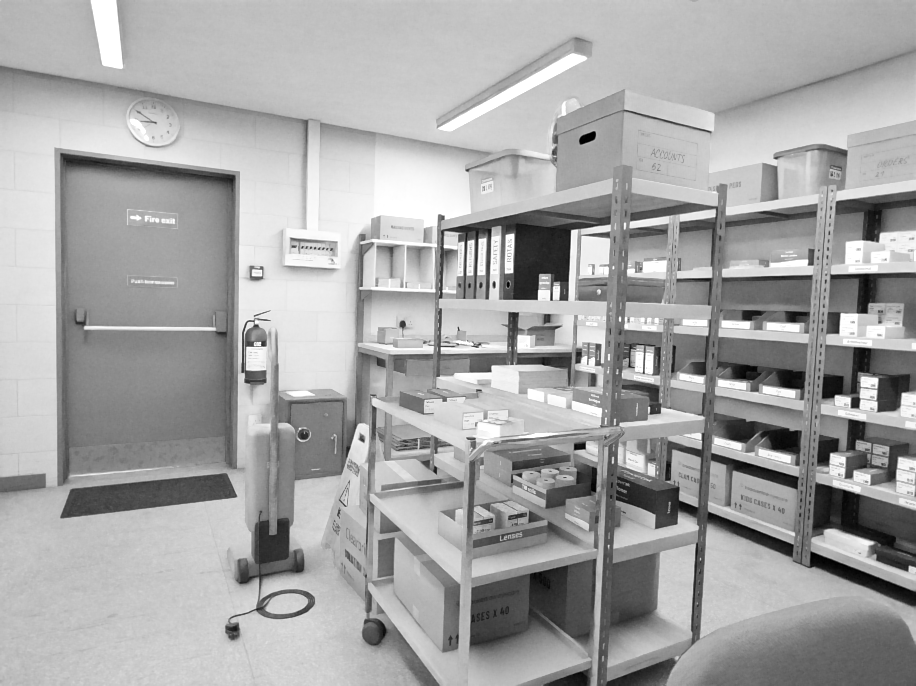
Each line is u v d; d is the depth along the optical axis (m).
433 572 1.779
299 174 4.206
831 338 2.733
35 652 1.967
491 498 2.115
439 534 1.766
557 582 1.941
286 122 4.138
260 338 3.995
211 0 2.541
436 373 2.728
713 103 3.589
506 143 4.629
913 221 2.804
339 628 2.172
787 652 0.694
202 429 4.181
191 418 4.141
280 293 4.201
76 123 3.559
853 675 0.727
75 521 3.097
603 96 3.533
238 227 4.036
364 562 2.366
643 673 1.964
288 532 2.556
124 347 3.915
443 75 3.291
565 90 3.456
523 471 2.340
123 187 3.848
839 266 2.702
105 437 3.899
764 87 3.309
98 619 2.178
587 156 1.846
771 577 2.712
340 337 4.434
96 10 2.525
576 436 1.471
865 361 2.991
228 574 2.564
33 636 2.057
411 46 2.931
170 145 3.806
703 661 0.645
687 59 2.975
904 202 2.814
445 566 1.536
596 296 1.937
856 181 2.674
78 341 3.789
